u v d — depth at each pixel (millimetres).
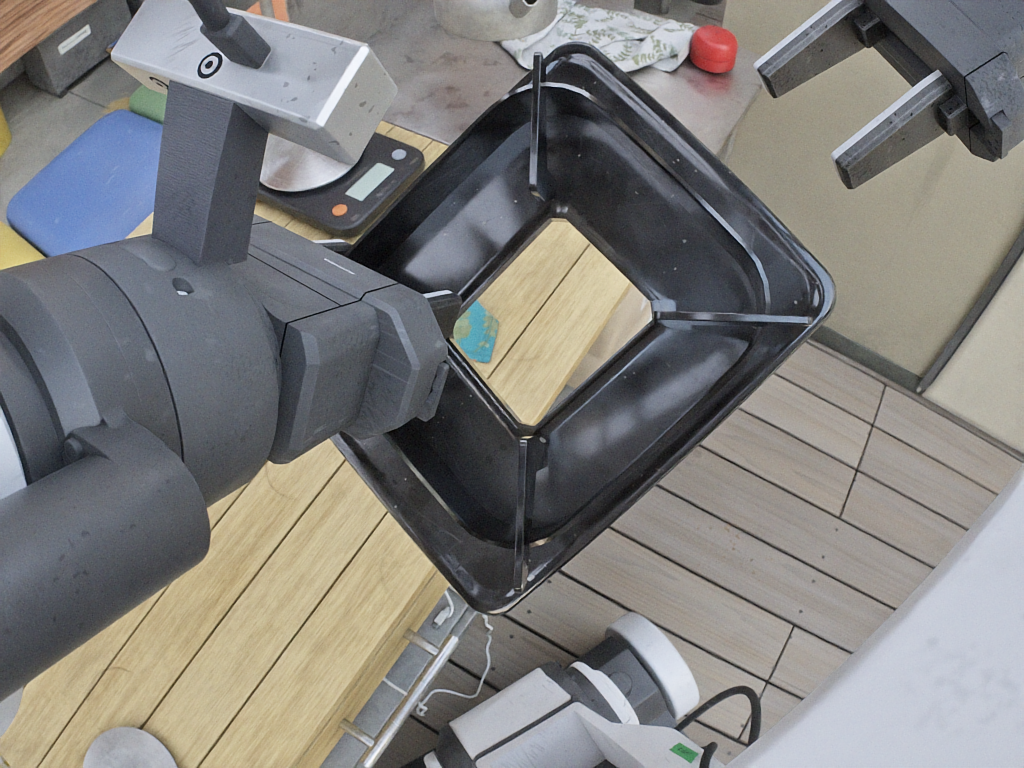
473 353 692
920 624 69
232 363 191
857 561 1324
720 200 329
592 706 607
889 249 1316
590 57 341
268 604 560
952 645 63
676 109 905
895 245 1300
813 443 1471
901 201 1221
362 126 179
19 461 135
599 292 735
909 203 1212
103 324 157
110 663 522
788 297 321
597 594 1308
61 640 112
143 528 134
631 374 337
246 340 197
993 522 77
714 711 1177
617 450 337
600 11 1045
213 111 176
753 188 1413
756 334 294
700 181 331
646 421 334
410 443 338
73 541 119
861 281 1416
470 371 349
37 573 109
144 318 169
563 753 553
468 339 700
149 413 163
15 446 137
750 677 1209
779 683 1199
